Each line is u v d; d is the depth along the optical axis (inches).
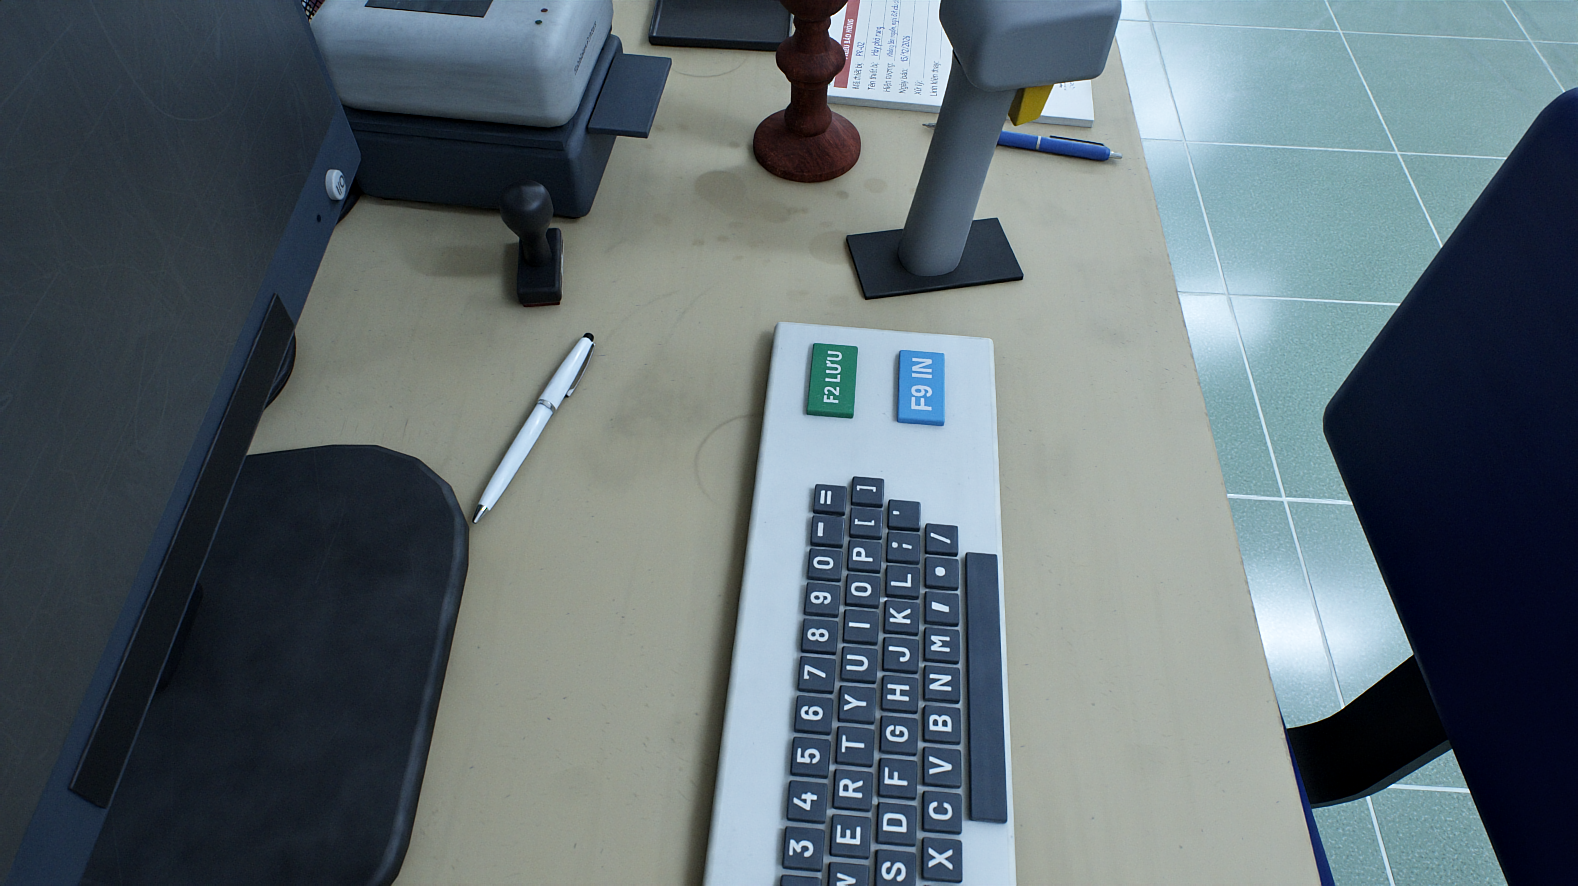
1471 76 81.05
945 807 16.99
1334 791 30.73
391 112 24.19
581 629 19.53
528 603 19.83
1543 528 20.76
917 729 17.79
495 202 25.84
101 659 13.44
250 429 17.09
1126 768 18.18
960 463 21.37
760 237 26.10
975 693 18.19
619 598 19.94
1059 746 18.39
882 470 21.22
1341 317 65.01
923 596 19.51
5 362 11.66
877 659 18.58
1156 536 21.06
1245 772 18.19
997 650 18.69
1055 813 17.68
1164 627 19.84
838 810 17.09
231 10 16.38
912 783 17.21
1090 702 18.90
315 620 18.83
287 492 20.47
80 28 12.84
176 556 15.01
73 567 12.84
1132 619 19.93
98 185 13.22
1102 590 20.29
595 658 19.19
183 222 15.13
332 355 23.44
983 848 16.78
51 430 12.41
